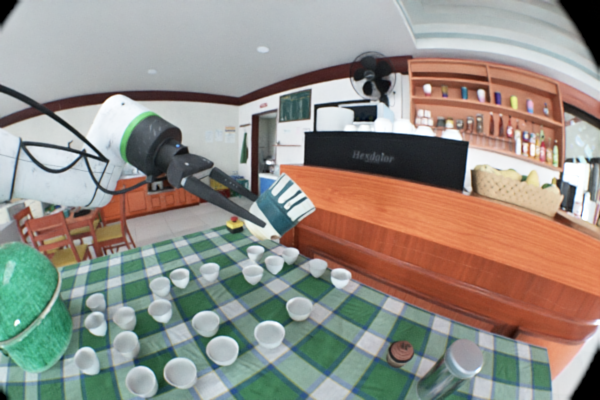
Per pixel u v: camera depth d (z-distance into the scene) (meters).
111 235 1.410
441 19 1.021
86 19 0.456
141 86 2.614
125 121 0.219
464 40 1.049
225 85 3.496
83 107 2.026
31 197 0.109
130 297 0.454
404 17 1.078
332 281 0.601
